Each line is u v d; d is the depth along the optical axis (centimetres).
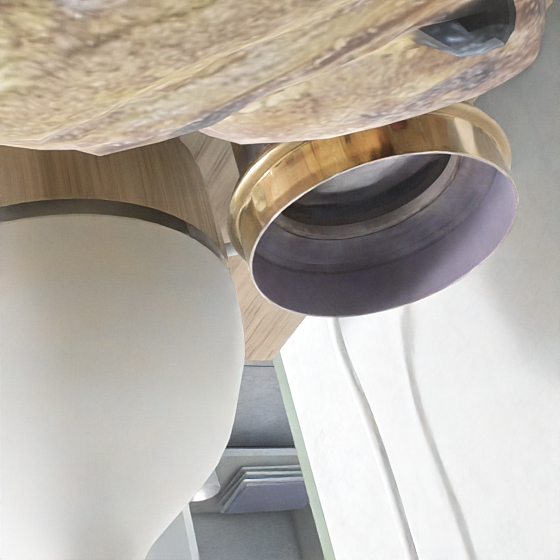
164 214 36.2
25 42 15.1
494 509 44.2
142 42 15.4
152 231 33.4
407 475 49.2
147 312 32.1
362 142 26.5
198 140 39.9
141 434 31.8
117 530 32.0
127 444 31.7
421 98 20.5
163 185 34.9
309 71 17.5
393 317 50.8
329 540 54.3
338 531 53.7
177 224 36.8
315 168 26.6
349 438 53.3
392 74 19.4
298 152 27.0
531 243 43.3
